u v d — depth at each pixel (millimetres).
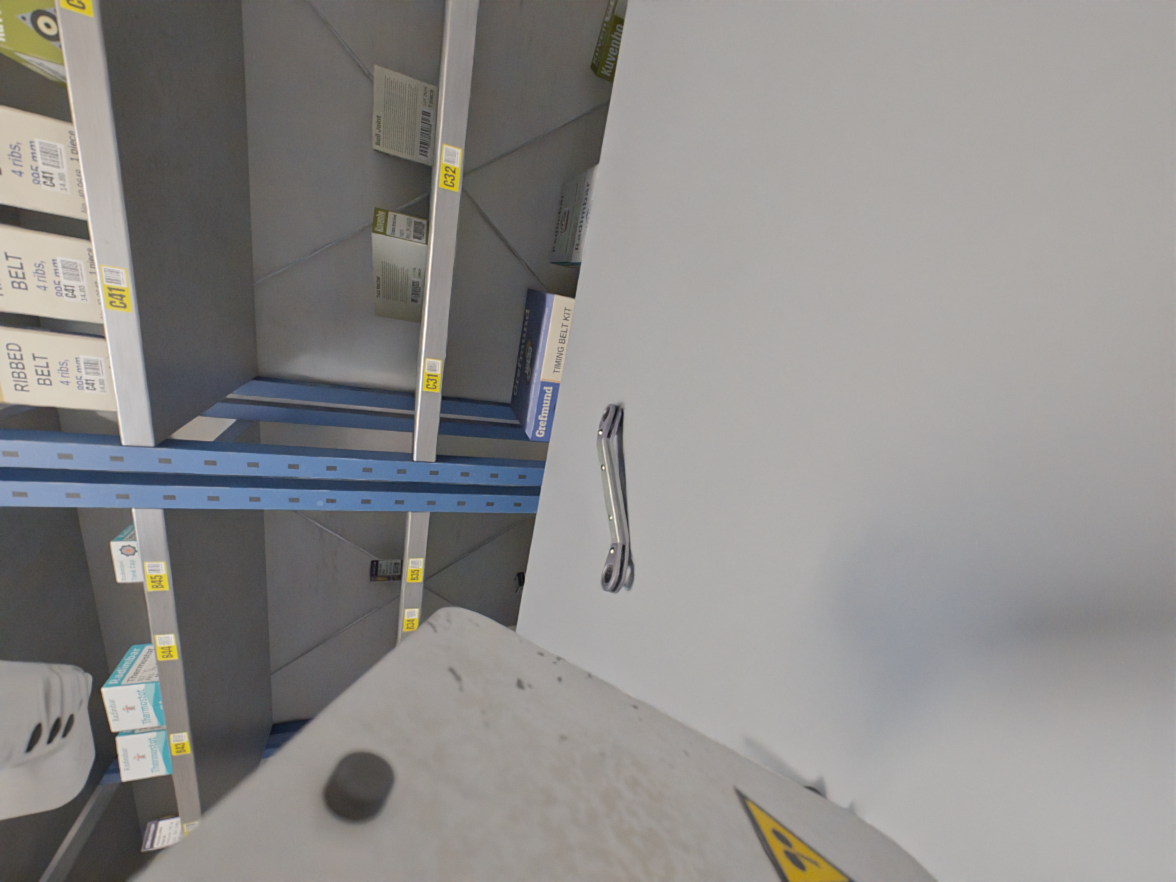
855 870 52
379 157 904
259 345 957
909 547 175
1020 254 149
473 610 1405
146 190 534
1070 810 130
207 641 803
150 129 533
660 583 338
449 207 597
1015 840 140
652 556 351
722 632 271
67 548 935
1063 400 137
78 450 565
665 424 346
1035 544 140
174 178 592
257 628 1097
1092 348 132
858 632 192
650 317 378
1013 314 149
